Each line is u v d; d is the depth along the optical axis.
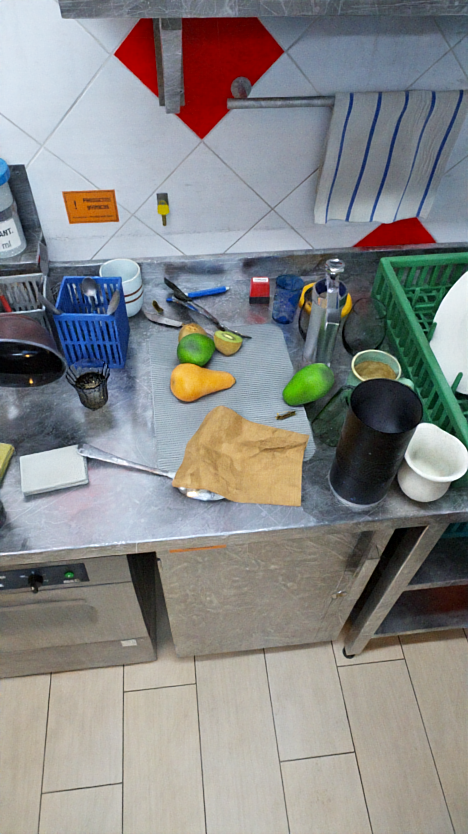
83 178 1.062
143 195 1.101
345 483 0.881
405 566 1.093
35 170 1.039
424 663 1.606
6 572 1.033
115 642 1.396
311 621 1.388
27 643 1.317
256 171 1.089
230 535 0.880
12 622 1.237
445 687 1.567
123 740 1.470
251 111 1.000
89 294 1.057
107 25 0.875
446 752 1.470
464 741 1.486
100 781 1.412
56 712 1.505
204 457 0.925
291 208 1.161
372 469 0.825
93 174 1.057
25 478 0.909
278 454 0.932
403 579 1.147
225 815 1.375
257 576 1.125
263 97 0.927
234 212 1.153
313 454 0.968
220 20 0.886
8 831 1.345
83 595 1.132
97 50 0.899
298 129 1.035
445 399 0.929
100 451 0.946
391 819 1.378
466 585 1.543
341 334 1.160
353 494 0.887
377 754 1.463
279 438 0.979
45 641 1.320
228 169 1.080
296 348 1.131
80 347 1.110
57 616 1.243
